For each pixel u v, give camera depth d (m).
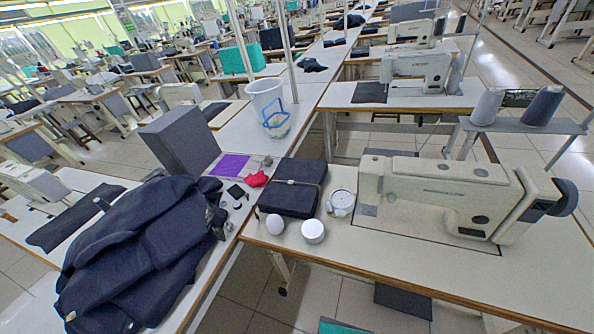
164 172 1.840
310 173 1.030
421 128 1.965
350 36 3.479
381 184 0.690
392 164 0.695
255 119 1.732
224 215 0.962
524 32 4.348
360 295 1.303
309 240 0.802
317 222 0.837
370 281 1.303
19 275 1.872
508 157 1.926
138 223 0.818
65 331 0.727
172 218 0.873
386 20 4.007
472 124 0.670
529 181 0.560
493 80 3.054
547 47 3.594
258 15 3.382
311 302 1.320
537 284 0.601
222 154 1.412
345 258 0.751
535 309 0.562
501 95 0.586
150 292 0.709
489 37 4.488
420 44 2.310
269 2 11.598
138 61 4.221
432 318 1.110
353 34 3.556
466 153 1.603
